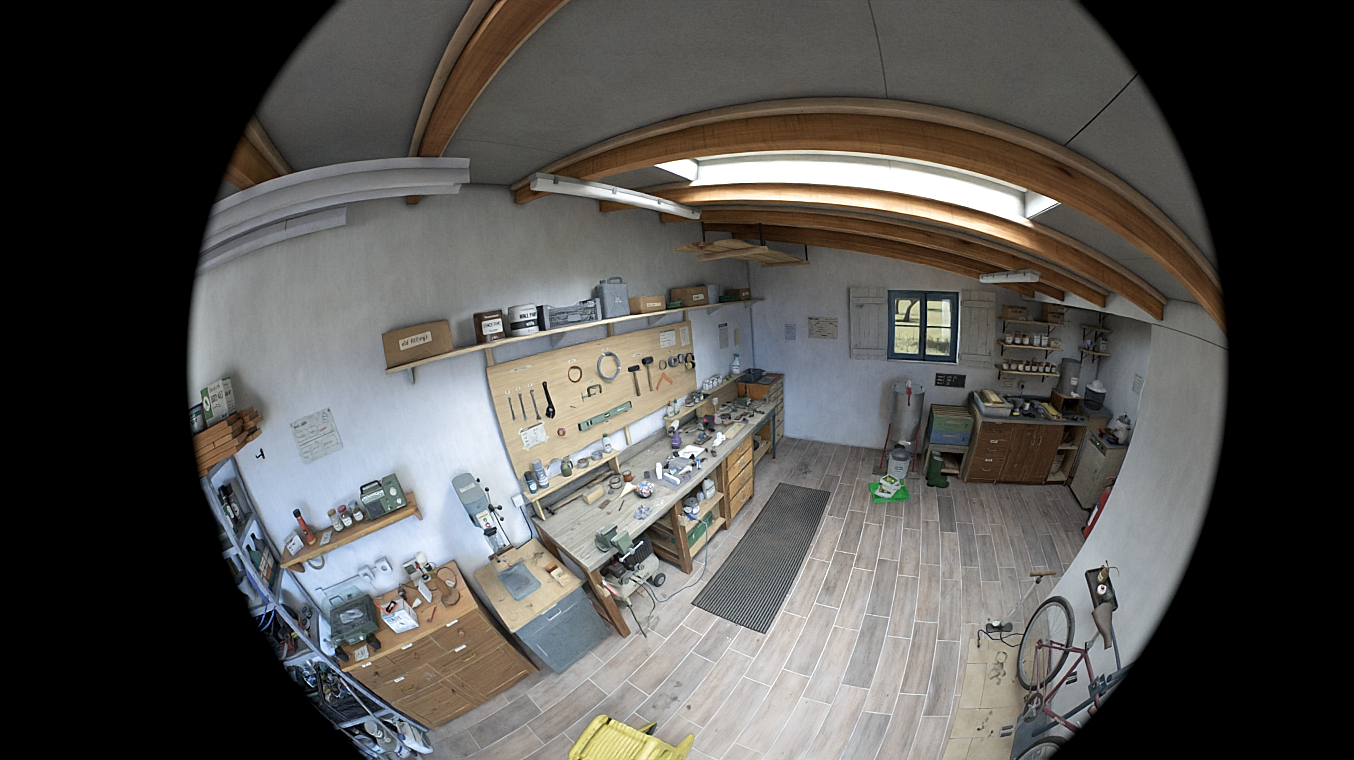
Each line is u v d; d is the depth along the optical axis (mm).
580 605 1324
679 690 1099
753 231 2861
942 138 425
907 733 468
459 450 1290
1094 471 1123
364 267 759
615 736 488
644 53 402
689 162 1452
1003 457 2182
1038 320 2031
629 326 2403
